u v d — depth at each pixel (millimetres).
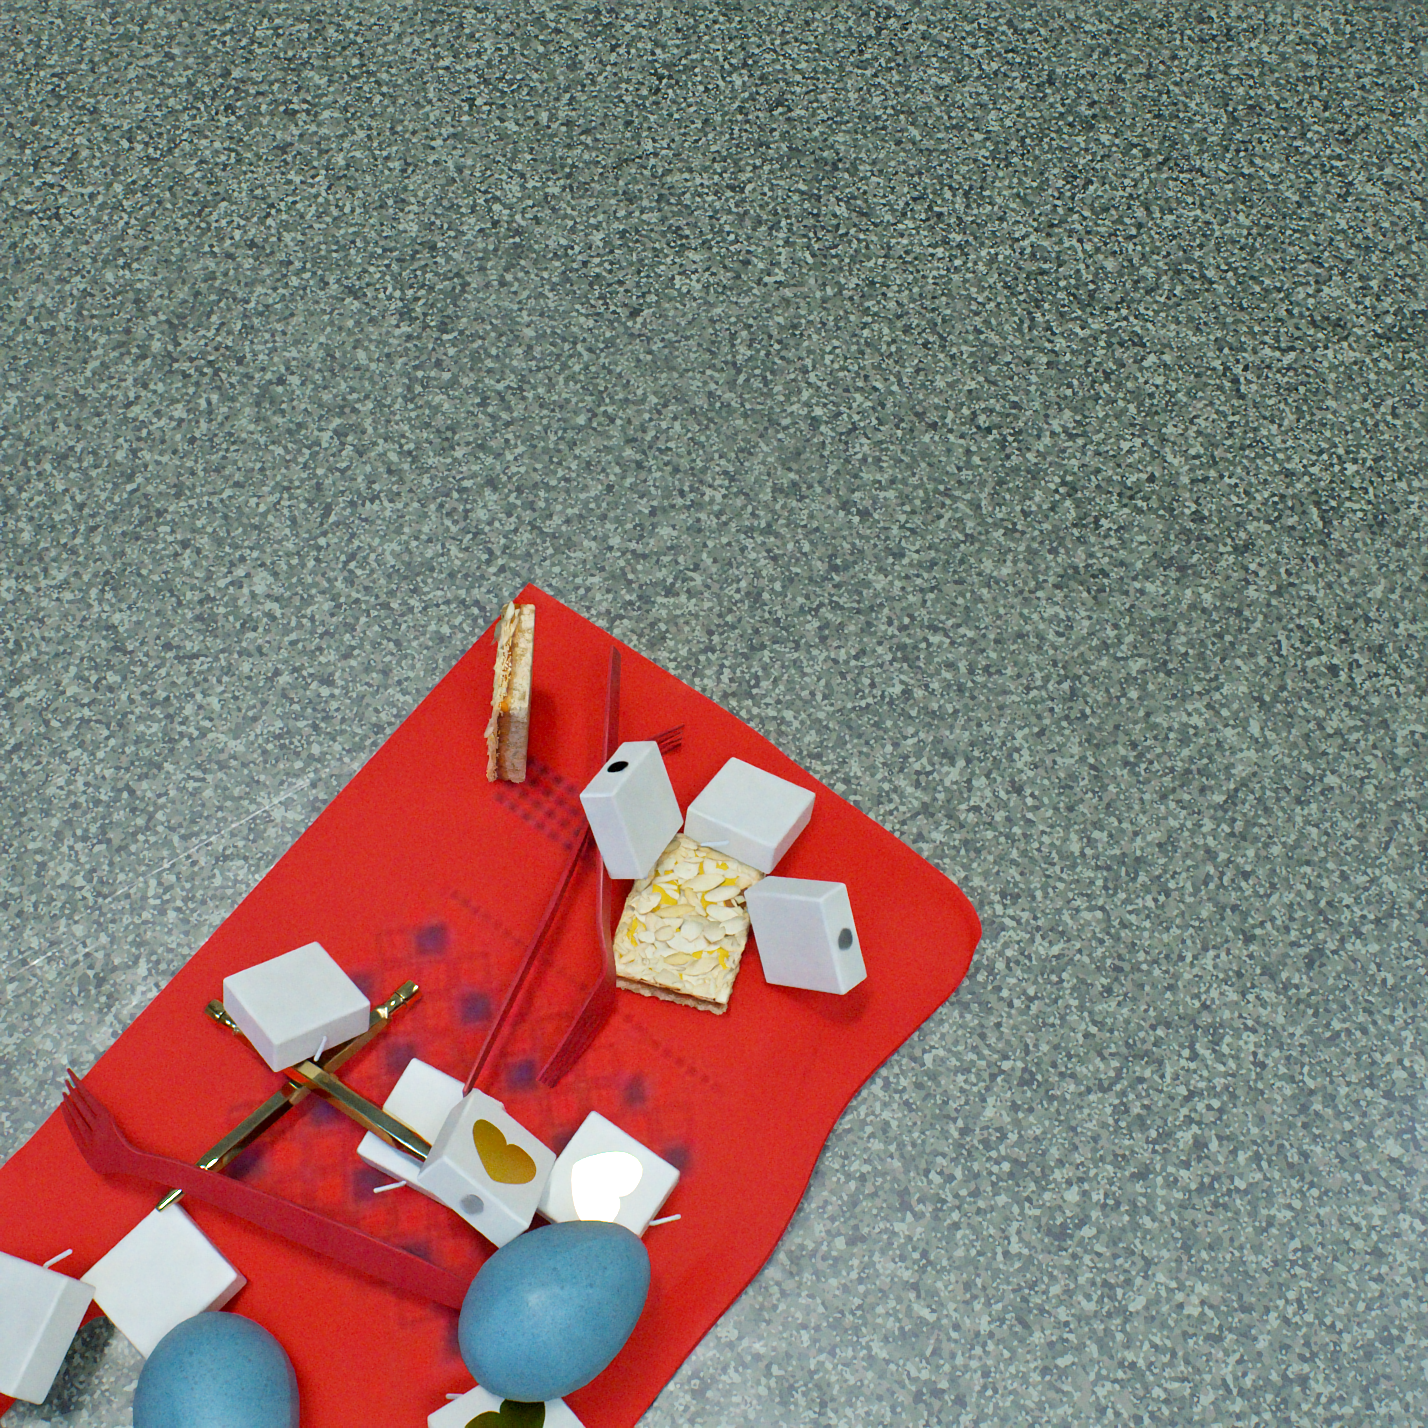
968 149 972
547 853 754
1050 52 1012
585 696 795
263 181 937
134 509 835
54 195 926
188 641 803
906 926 749
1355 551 856
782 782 756
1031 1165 707
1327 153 984
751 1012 716
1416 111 1003
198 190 932
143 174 936
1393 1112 724
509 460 859
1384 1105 726
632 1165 664
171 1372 593
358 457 855
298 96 968
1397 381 908
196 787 769
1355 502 870
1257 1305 685
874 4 1024
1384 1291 690
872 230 941
